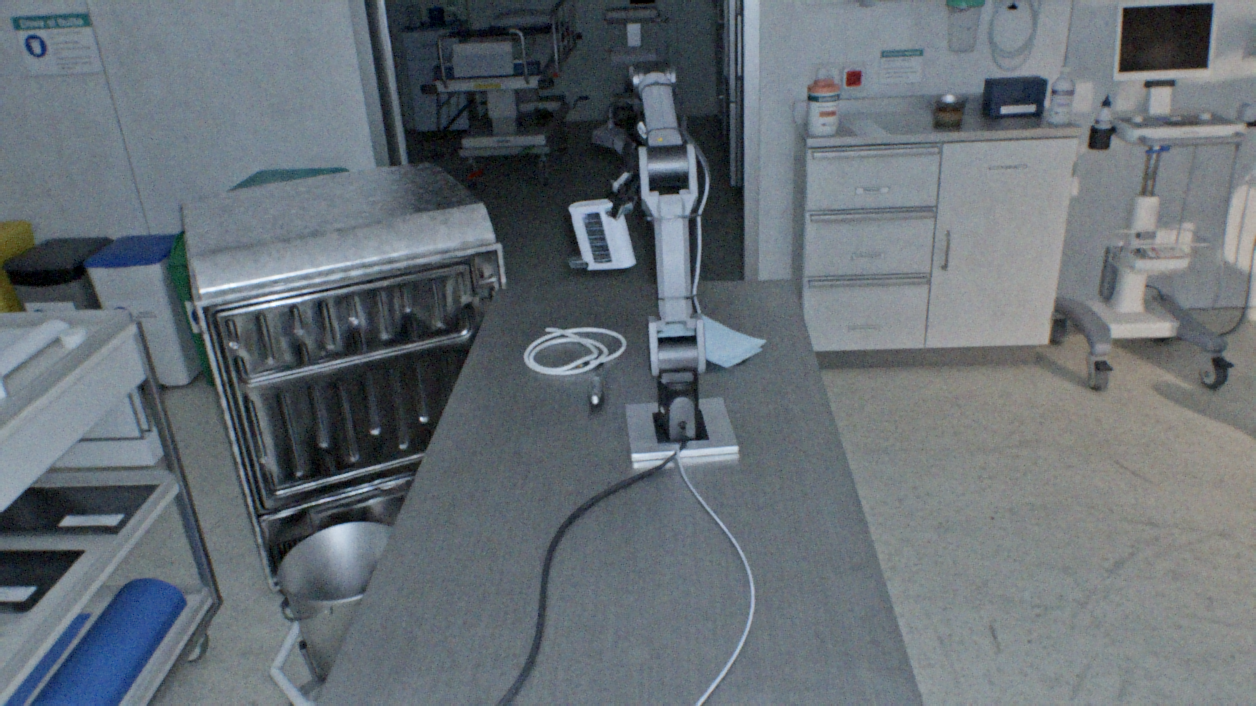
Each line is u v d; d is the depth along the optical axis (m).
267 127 3.733
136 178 3.844
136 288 3.648
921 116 3.478
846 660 1.072
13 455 1.702
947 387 3.519
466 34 5.506
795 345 1.810
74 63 3.654
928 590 2.525
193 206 2.640
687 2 7.581
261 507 2.521
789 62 3.547
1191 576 2.519
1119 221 3.751
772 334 1.859
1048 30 3.462
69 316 2.079
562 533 1.314
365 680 1.083
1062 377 3.541
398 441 2.602
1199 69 3.291
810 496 1.362
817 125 3.272
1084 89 3.544
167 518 3.018
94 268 3.613
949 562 2.623
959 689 2.212
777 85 3.585
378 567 1.268
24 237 3.824
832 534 1.280
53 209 3.915
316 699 2.291
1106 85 3.535
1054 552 2.638
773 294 2.041
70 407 1.865
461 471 1.471
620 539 1.295
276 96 3.680
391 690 1.067
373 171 2.883
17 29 3.609
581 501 1.381
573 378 1.735
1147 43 3.281
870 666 1.062
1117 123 3.239
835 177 3.320
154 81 3.675
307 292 2.361
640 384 1.700
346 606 2.072
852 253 3.434
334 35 3.574
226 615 2.583
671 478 1.423
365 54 3.592
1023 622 2.398
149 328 3.725
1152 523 2.730
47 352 1.956
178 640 2.231
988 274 3.447
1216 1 3.238
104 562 1.958
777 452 1.472
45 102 3.727
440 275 2.475
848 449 3.172
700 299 2.037
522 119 6.907
